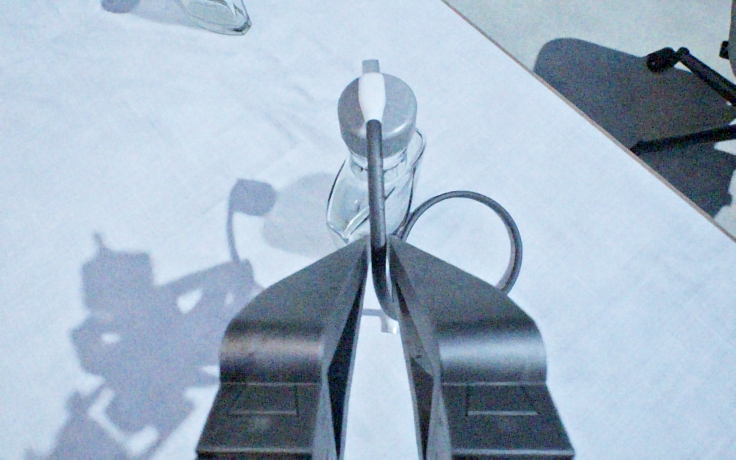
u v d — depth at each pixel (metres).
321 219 0.322
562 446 0.060
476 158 0.334
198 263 0.314
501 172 0.328
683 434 0.262
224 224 0.324
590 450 0.261
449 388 0.069
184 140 0.351
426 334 0.080
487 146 0.337
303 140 0.346
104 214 0.331
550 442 0.061
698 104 1.190
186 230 0.324
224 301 0.304
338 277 0.099
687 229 0.306
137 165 0.345
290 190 0.331
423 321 0.082
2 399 0.287
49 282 0.314
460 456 0.060
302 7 0.395
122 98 0.369
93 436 0.277
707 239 0.303
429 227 0.316
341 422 0.098
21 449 0.276
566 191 0.321
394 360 0.285
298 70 0.371
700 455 0.258
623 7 1.320
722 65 1.231
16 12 0.410
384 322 0.293
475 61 0.366
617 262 0.300
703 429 0.263
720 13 1.296
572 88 1.227
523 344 0.069
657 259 0.300
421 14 0.386
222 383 0.071
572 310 0.291
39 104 0.371
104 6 0.407
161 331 0.298
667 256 0.300
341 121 0.155
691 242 0.303
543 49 1.279
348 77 0.366
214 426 0.064
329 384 0.103
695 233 0.305
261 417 0.066
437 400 0.073
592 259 0.302
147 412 0.280
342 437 0.099
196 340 0.295
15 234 0.329
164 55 0.383
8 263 0.321
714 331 0.282
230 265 0.313
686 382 0.272
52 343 0.299
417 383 0.102
